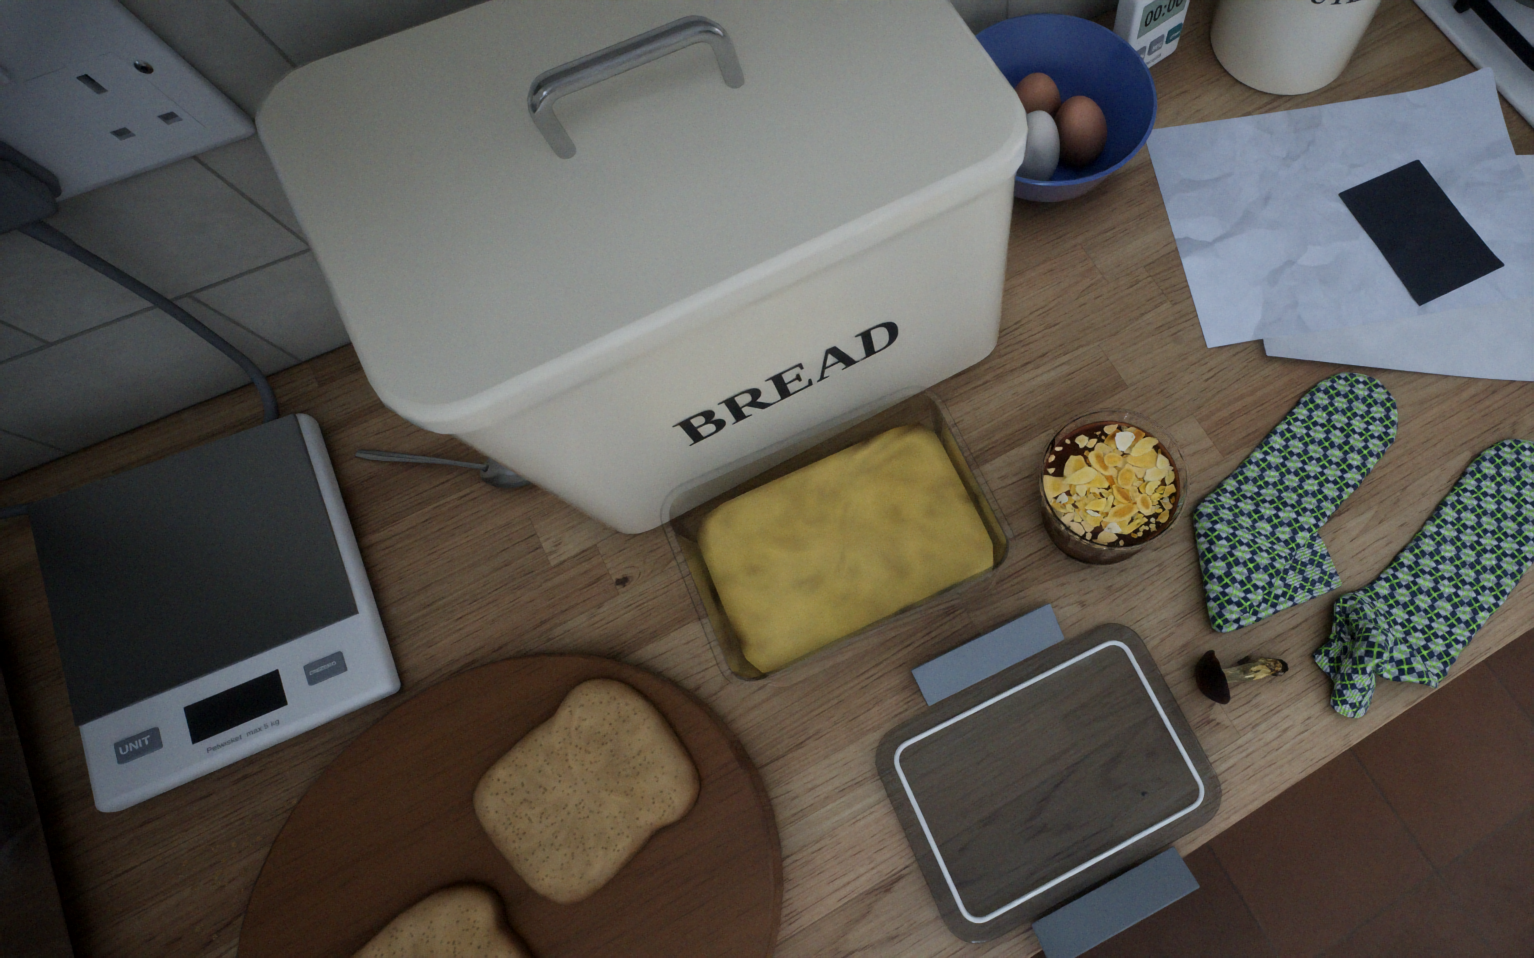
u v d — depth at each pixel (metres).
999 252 0.433
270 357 0.519
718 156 0.353
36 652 0.476
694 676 0.480
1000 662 0.476
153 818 0.451
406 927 0.406
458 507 0.507
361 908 0.419
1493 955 1.277
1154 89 0.537
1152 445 0.465
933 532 0.468
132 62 0.358
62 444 0.503
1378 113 0.613
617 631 0.486
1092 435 0.470
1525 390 0.548
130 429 0.516
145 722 0.449
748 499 0.462
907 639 0.489
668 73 0.366
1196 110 0.612
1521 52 0.609
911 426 0.483
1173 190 0.590
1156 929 1.277
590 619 0.488
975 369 0.544
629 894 0.423
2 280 0.412
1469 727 1.380
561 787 0.426
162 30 0.361
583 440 0.379
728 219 0.344
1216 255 0.574
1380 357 0.551
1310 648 0.492
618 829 0.420
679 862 0.429
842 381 0.463
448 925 0.406
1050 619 0.479
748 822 0.435
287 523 0.479
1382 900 1.296
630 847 0.418
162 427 0.519
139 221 0.419
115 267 0.411
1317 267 0.571
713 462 0.466
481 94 0.360
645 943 0.417
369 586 0.483
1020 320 0.555
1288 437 0.529
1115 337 0.553
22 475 0.507
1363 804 1.339
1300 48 0.577
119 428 0.512
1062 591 0.500
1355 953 1.272
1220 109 0.613
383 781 0.438
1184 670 0.487
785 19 0.377
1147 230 0.579
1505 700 1.395
